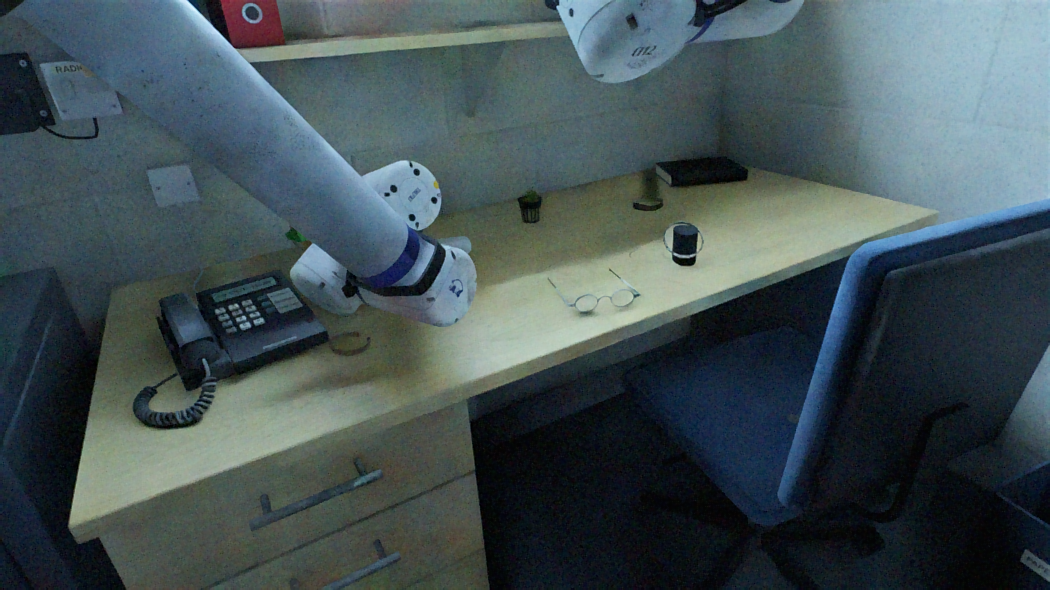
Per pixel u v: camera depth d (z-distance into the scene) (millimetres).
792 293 1534
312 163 531
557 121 1415
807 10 1379
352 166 1208
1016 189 1115
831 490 795
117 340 881
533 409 1729
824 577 1266
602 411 1819
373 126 1200
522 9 1269
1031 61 1045
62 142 957
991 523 1082
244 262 1140
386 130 1216
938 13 1150
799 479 808
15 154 933
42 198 971
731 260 1028
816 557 1311
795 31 1419
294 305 876
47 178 964
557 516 1455
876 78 1284
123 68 407
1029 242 685
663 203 1334
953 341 726
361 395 720
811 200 1299
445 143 1292
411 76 1202
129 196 1031
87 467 627
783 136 1524
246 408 708
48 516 675
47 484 699
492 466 1626
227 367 760
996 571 1093
